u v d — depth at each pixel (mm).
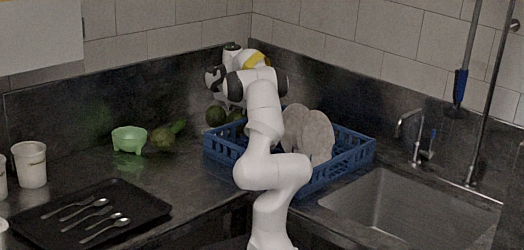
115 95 2549
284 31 2951
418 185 2604
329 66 2844
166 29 2653
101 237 2010
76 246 1953
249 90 2046
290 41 2951
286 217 2303
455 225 2561
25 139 2297
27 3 1764
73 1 1877
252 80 2101
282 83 2137
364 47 2726
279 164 2003
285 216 2110
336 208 2514
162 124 2816
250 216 3538
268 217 2071
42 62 1873
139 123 2707
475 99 2507
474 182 2558
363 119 2836
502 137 2473
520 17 2289
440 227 2606
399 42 2618
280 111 2052
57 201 2141
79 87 2398
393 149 2781
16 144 2211
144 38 2580
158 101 2745
